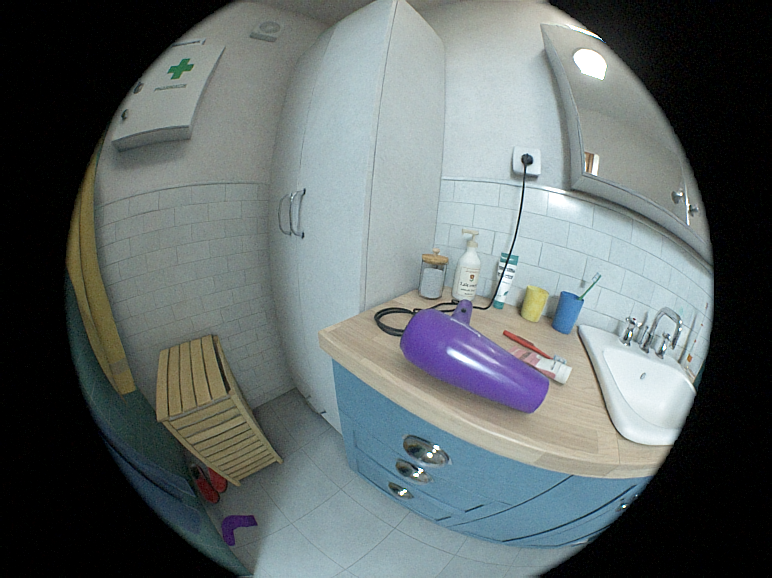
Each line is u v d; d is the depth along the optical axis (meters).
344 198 0.382
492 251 0.531
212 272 0.580
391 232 0.442
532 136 0.355
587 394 0.166
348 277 0.424
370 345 0.304
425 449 0.234
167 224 0.367
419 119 0.397
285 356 0.923
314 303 0.552
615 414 0.097
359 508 0.442
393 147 0.362
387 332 0.339
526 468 0.142
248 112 0.450
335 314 0.490
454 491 0.234
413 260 0.560
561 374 0.199
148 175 0.224
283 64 0.409
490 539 0.187
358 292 0.414
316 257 0.493
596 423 0.112
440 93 0.432
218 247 0.579
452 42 0.324
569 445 0.104
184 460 0.292
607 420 0.105
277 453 0.571
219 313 0.635
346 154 0.352
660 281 0.159
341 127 0.343
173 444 0.294
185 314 0.499
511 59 0.250
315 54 0.337
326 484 0.533
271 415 0.826
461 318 0.295
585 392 0.171
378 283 0.455
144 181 0.218
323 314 0.531
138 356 0.284
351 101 0.308
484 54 0.294
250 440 0.447
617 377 0.220
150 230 0.307
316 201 0.447
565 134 0.283
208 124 0.343
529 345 0.300
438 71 0.384
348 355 0.279
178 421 0.229
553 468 0.101
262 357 0.854
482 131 0.444
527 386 0.160
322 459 0.657
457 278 0.522
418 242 0.556
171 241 0.400
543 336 0.345
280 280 0.705
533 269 0.462
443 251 0.633
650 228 0.166
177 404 0.254
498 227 0.502
